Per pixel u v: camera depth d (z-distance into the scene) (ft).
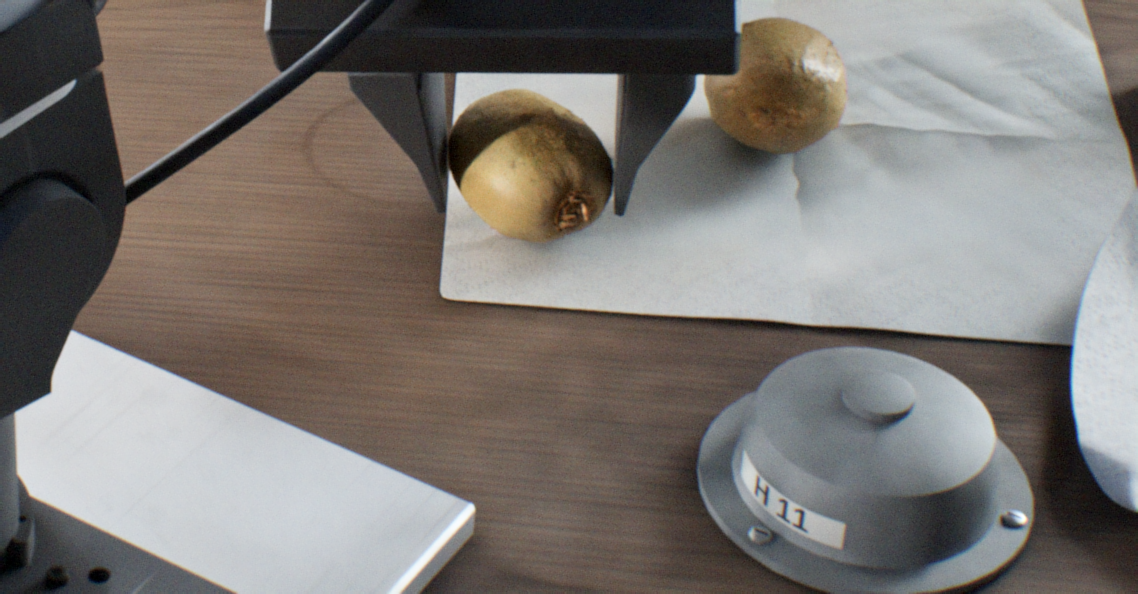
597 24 2.320
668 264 2.859
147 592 2.319
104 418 2.570
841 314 2.786
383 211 2.942
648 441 2.616
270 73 3.182
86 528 2.387
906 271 2.853
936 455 2.448
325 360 2.715
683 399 2.672
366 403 2.658
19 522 2.350
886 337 2.765
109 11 3.298
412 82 2.702
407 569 2.397
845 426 2.473
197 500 2.471
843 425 2.475
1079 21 3.314
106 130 2.175
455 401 2.663
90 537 2.377
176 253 2.868
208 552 2.412
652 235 2.904
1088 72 3.209
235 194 2.965
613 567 2.462
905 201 2.967
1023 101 3.150
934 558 2.452
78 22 2.090
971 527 2.466
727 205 2.950
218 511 2.459
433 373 2.700
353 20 2.217
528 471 2.574
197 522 2.446
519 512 2.524
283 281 2.829
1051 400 2.682
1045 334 2.767
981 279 2.847
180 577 2.336
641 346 2.744
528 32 2.327
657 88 2.674
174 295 2.804
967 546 2.468
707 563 2.469
